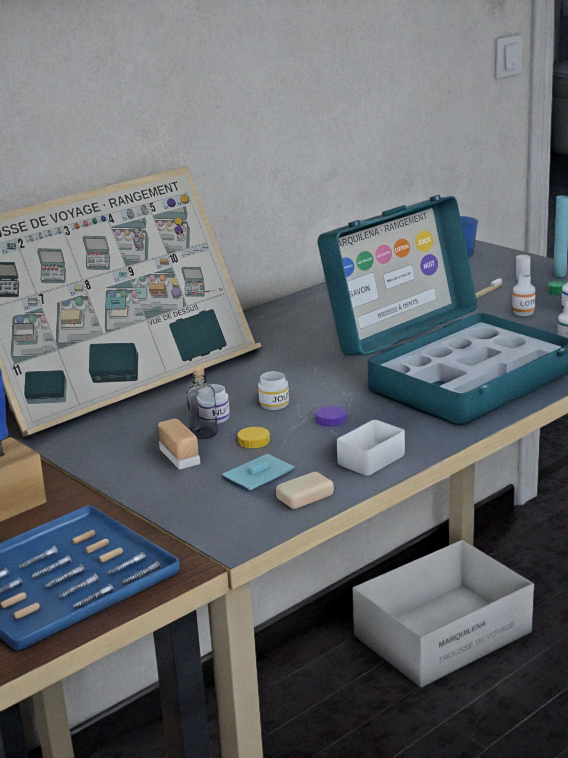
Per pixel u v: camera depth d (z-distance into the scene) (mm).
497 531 2896
